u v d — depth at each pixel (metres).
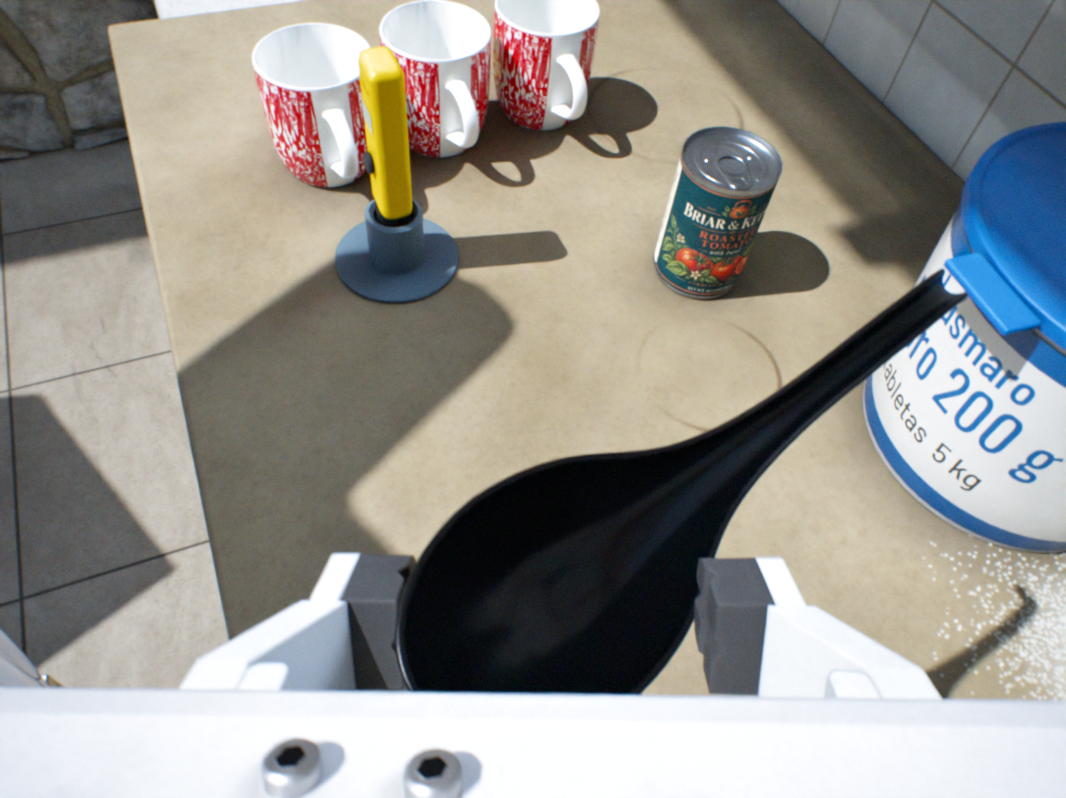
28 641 1.279
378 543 0.457
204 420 0.495
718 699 0.096
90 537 1.388
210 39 0.731
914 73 0.713
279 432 0.495
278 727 0.090
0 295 1.682
